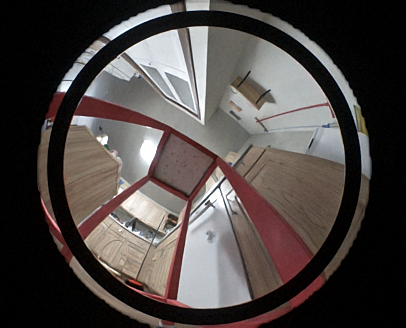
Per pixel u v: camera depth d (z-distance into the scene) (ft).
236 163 2.058
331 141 0.561
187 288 0.611
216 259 0.819
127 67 1.930
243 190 0.490
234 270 0.538
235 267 0.561
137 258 2.505
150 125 0.820
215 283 0.513
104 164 1.578
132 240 3.178
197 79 1.390
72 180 0.562
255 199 0.369
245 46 0.845
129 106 5.337
